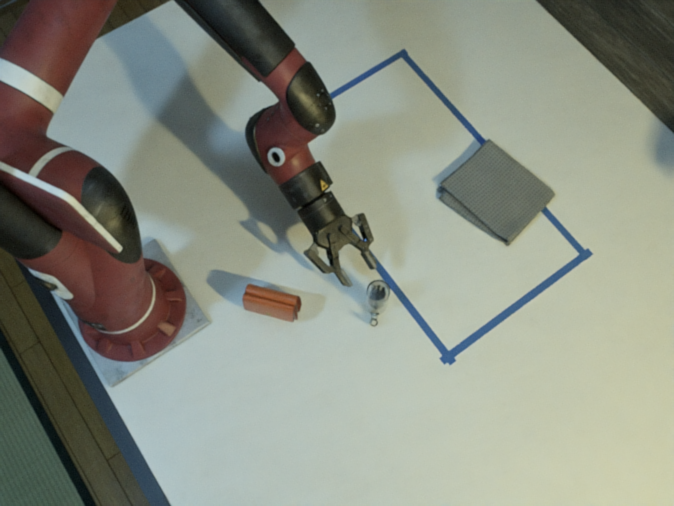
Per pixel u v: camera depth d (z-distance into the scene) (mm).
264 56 847
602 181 1246
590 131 1288
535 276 1174
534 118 1299
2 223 659
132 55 1357
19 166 807
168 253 1190
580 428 1074
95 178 823
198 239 1201
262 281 1170
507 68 1345
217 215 1219
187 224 1212
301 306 1153
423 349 1124
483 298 1158
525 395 1094
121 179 1247
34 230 707
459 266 1181
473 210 1202
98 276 866
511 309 1150
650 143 1278
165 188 1240
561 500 1032
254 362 1115
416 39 1372
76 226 671
